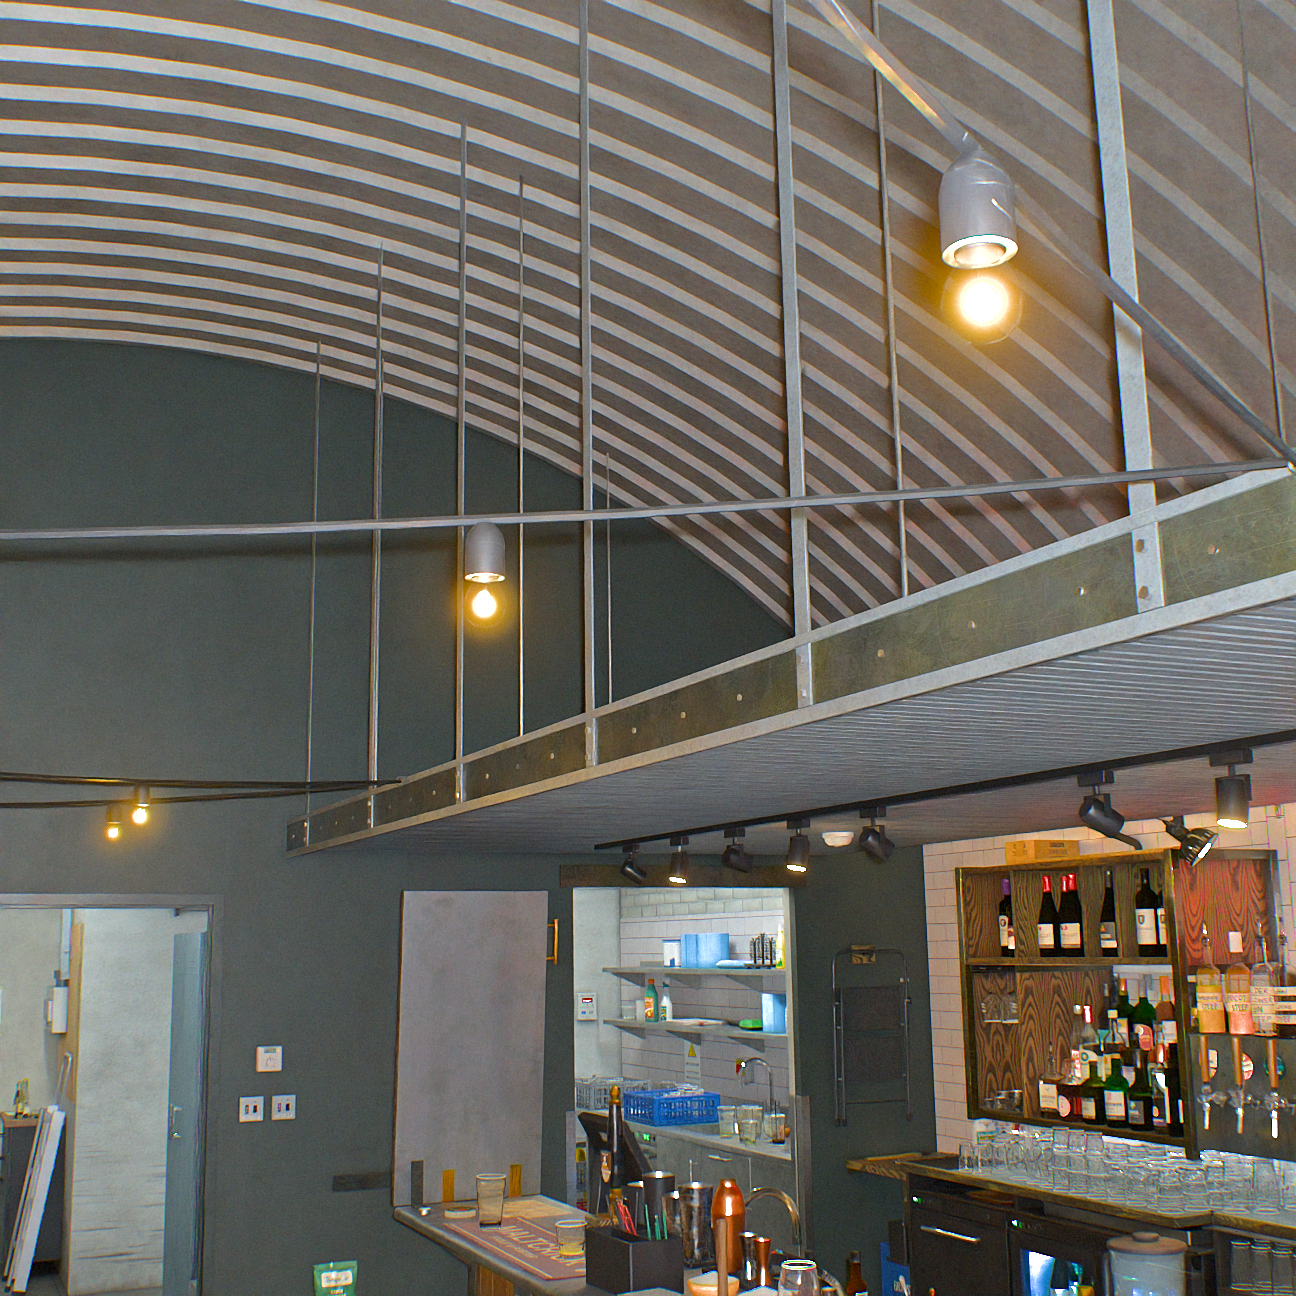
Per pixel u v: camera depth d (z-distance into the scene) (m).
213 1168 5.596
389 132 4.469
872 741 2.993
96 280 5.387
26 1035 9.567
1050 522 5.423
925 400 5.241
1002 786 3.719
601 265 5.081
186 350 6.090
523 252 5.157
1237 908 5.203
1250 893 5.241
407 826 4.444
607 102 4.236
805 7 3.773
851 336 5.040
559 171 4.600
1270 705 2.611
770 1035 7.778
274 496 6.144
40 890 5.516
